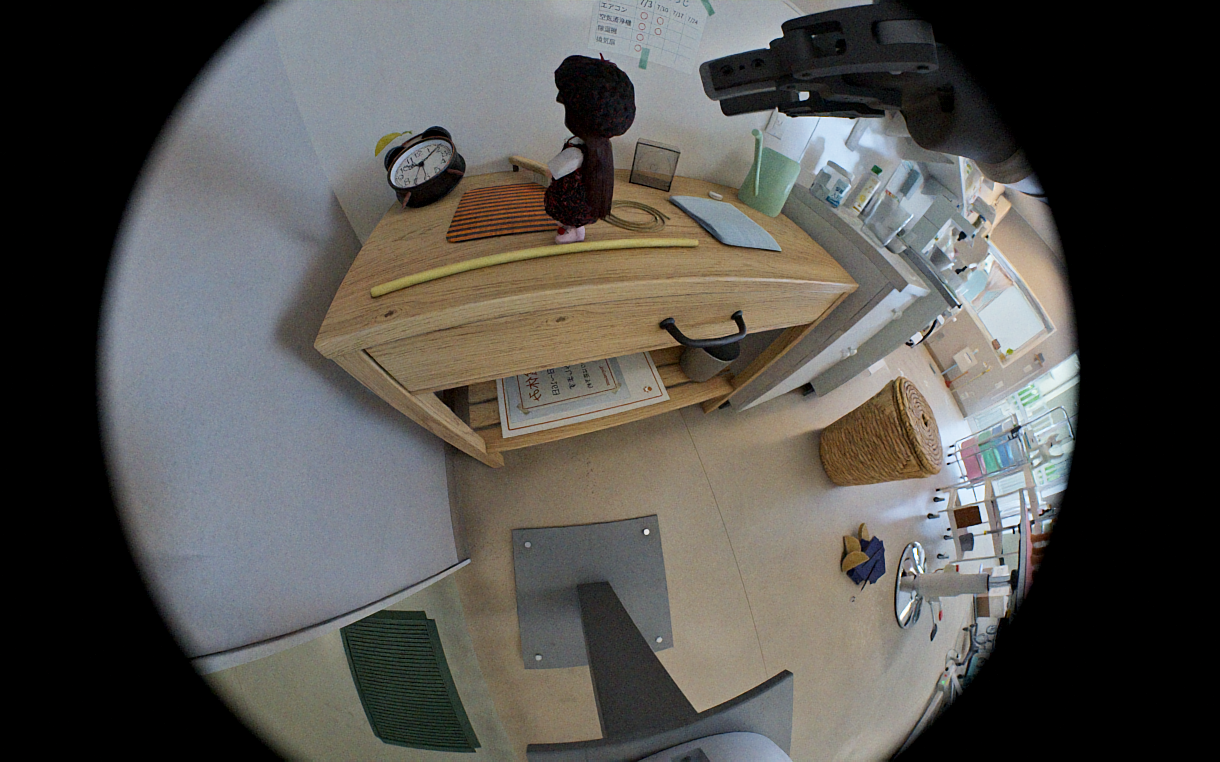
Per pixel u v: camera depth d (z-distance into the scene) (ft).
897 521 2.172
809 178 1.448
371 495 1.047
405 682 1.074
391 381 0.767
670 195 1.159
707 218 0.950
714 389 2.455
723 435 2.954
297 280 0.695
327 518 0.677
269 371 0.540
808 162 1.349
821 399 3.414
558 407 2.179
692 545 2.248
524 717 1.104
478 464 2.529
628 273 0.704
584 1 0.431
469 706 1.087
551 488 2.488
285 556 0.391
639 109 1.027
